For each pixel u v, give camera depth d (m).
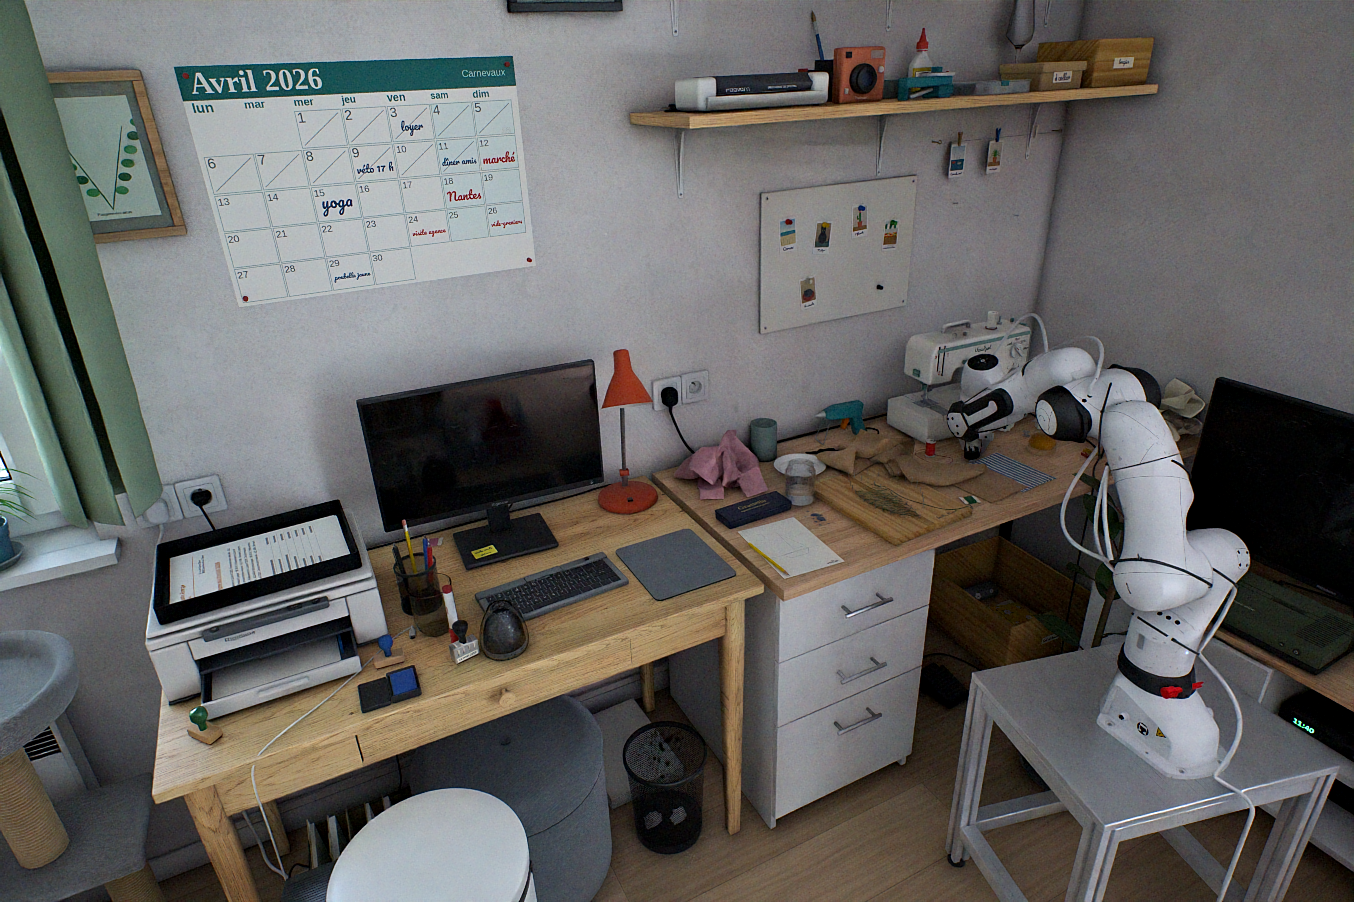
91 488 1.342
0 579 1.481
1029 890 1.812
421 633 1.548
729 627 1.695
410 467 1.675
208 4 1.370
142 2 1.330
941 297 2.394
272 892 1.880
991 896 1.802
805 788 1.958
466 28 1.561
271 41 1.428
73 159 1.352
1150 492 1.371
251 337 1.587
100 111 1.345
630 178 1.822
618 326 1.944
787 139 1.967
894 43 2.005
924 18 2.018
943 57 2.087
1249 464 1.973
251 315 1.573
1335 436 1.794
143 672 1.729
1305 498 1.877
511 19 1.591
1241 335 2.061
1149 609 1.346
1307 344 1.932
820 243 2.111
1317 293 1.890
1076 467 2.064
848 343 2.294
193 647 1.369
